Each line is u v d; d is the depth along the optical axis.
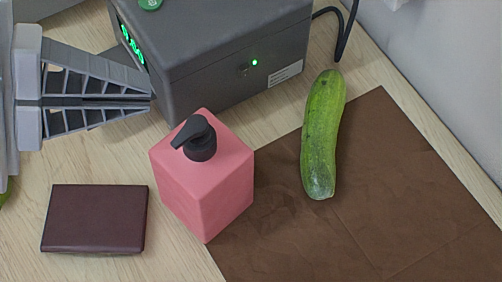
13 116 0.318
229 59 0.746
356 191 0.789
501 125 0.734
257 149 0.817
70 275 0.745
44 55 0.300
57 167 0.808
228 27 0.719
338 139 0.822
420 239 0.761
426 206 0.780
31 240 0.765
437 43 0.770
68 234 0.744
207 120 0.626
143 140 0.825
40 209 0.783
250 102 0.850
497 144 0.757
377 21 0.867
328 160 0.768
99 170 0.806
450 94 0.795
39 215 0.779
